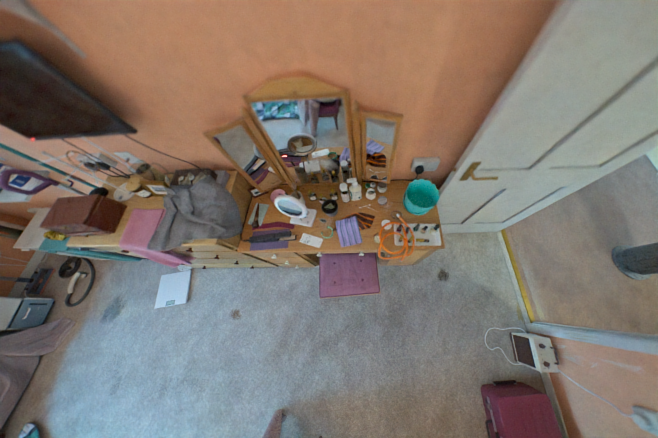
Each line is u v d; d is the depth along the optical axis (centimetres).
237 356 150.6
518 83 55.5
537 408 113.2
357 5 51.0
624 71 53.3
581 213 186.7
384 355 146.8
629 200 189.8
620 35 45.7
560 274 164.6
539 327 138.4
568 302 155.3
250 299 168.2
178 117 81.6
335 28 55.4
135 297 172.8
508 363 140.7
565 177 100.0
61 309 170.5
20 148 95.7
